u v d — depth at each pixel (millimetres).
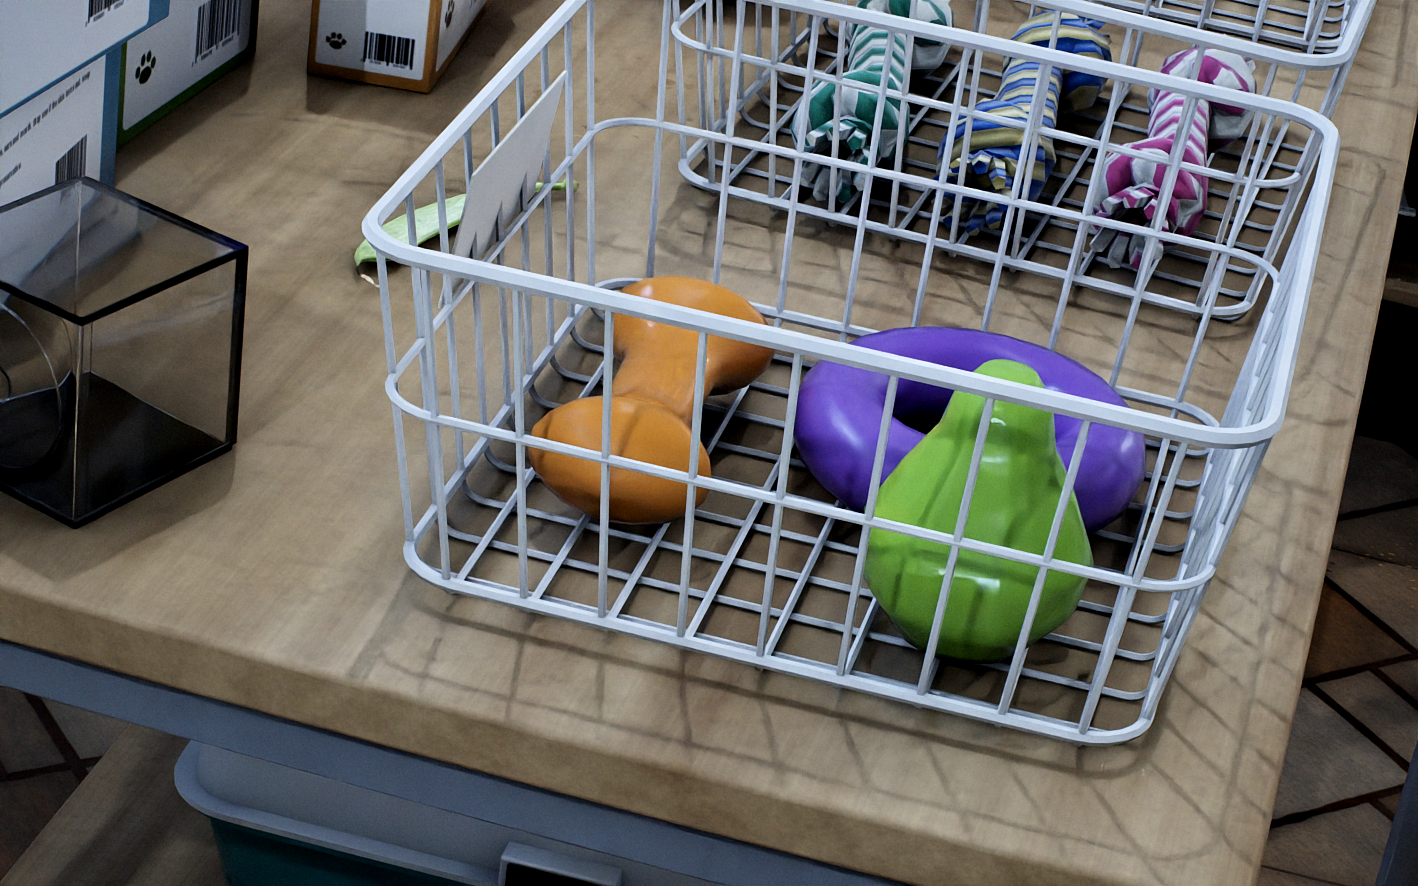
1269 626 1042
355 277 1185
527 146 1061
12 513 1006
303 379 1110
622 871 1687
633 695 959
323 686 951
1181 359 1212
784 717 959
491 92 1025
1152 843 923
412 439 1082
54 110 1144
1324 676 2528
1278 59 1155
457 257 913
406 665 958
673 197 1285
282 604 979
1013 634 968
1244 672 1014
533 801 970
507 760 945
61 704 2273
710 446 1093
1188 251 1303
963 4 1530
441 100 1345
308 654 956
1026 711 978
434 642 971
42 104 1131
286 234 1211
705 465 1020
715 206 1282
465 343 1149
